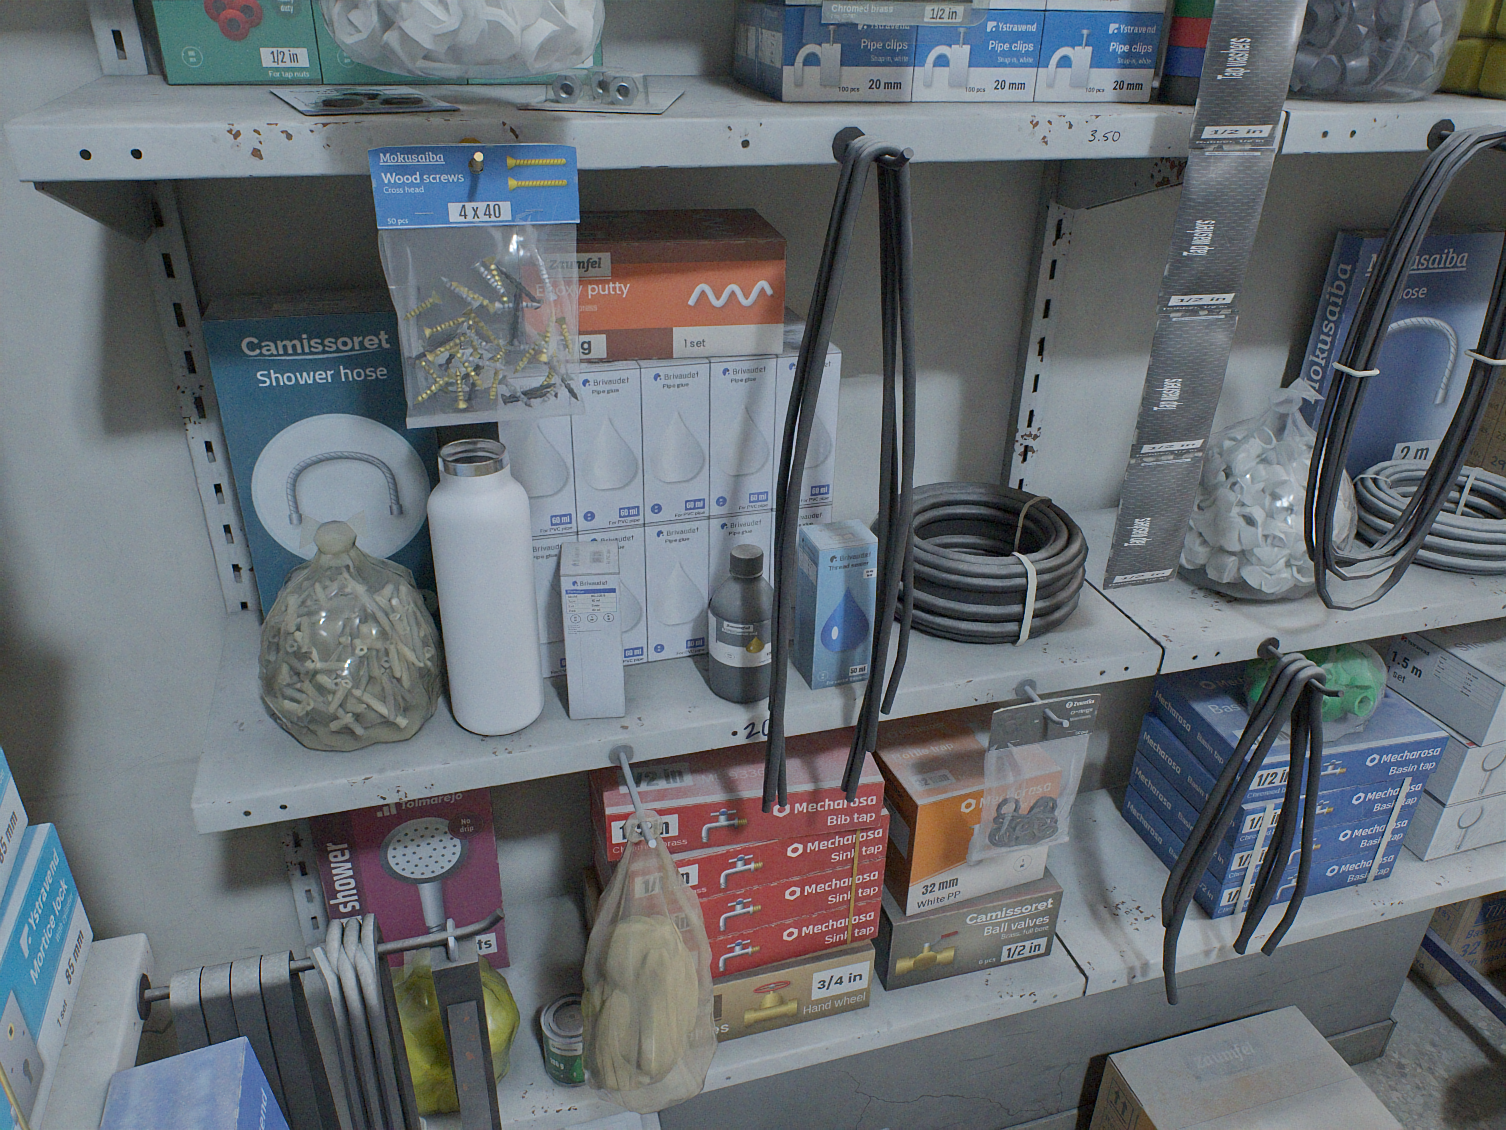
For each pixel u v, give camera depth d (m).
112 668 1.055
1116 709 1.487
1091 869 1.386
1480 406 0.923
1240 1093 1.718
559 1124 1.088
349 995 0.690
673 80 0.899
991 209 1.103
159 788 1.127
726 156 0.708
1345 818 1.301
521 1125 1.073
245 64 0.778
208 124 0.618
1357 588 1.142
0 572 0.985
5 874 0.610
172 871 1.176
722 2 0.944
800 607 0.953
